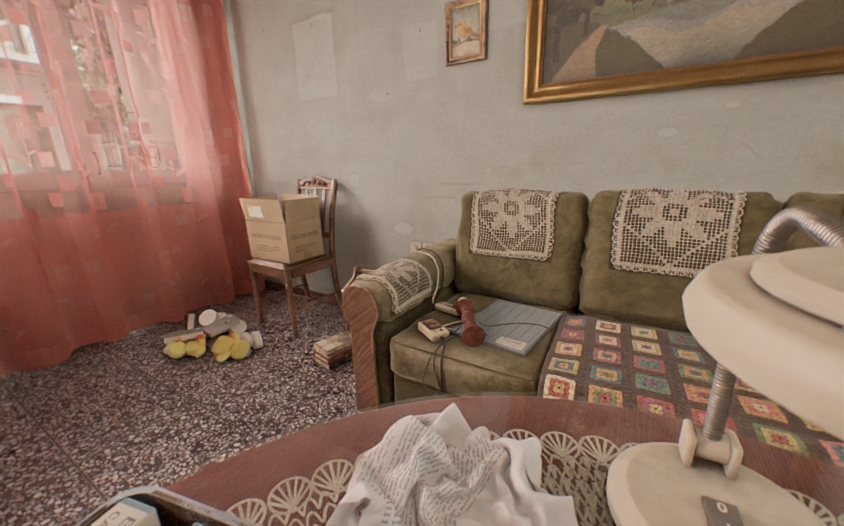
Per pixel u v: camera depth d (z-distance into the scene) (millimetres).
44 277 1821
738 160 1304
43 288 1807
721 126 1304
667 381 930
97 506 1096
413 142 1977
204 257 2529
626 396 875
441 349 1138
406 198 2095
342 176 2307
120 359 1950
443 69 1785
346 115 2167
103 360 1943
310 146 2386
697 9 1252
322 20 2083
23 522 1051
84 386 1711
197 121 2326
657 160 1428
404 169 2052
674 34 1299
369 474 279
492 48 1642
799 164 1226
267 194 2746
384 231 2243
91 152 2079
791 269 101
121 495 216
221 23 2373
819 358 72
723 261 133
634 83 1383
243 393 1632
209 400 1588
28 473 1222
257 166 2723
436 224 2034
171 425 1437
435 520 258
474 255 1525
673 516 243
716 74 1257
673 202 1165
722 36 1236
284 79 2354
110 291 2035
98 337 2082
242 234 2743
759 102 1238
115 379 1763
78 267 1949
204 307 2659
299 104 2342
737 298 98
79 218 1885
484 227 1488
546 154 1637
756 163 1281
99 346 2100
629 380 938
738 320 90
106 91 1971
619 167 1502
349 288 1237
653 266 1196
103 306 2019
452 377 1089
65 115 1968
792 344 77
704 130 1332
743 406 830
